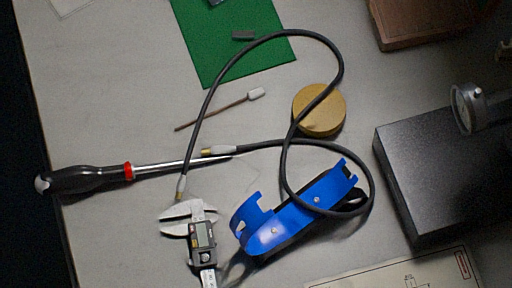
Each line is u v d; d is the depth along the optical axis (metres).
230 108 1.633
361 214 1.569
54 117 1.629
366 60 1.662
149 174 1.594
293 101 1.611
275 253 1.547
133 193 1.583
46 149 1.664
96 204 1.577
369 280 1.531
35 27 1.686
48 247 2.510
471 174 1.535
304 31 1.672
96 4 1.700
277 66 1.659
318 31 1.681
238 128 1.621
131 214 1.571
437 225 1.507
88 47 1.672
